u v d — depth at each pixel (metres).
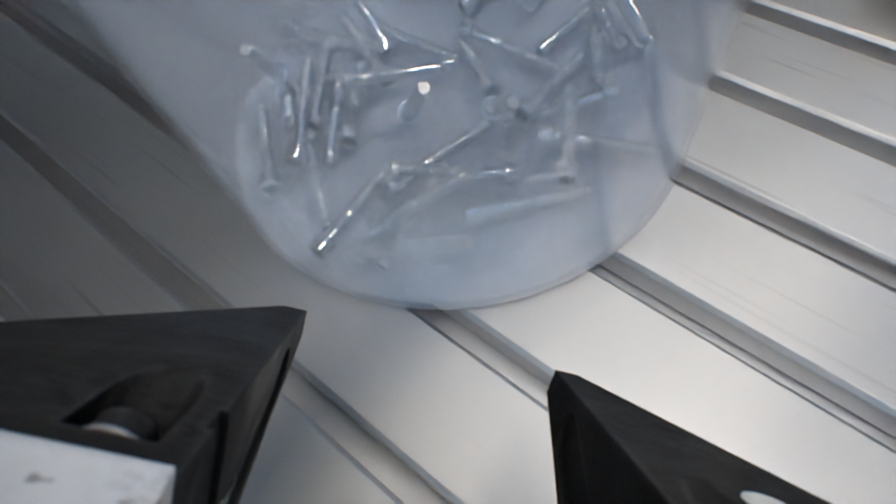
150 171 0.243
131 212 0.233
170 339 0.078
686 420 0.170
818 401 0.180
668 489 0.070
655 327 0.185
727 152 0.215
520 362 0.192
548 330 0.188
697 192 0.222
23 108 0.271
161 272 0.232
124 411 0.054
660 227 0.202
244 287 0.210
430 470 0.171
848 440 0.163
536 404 0.177
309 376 0.191
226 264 0.215
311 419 0.184
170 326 0.083
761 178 0.208
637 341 0.183
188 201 0.232
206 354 0.075
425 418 0.179
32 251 0.229
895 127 0.212
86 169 0.247
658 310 0.189
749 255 0.194
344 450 0.178
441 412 0.179
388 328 0.195
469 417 0.178
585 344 0.185
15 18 0.328
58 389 0.056
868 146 0.216
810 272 0.188
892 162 0.214
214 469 0.065
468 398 0.180
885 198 0.198
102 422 0.053
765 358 0.185
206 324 0.088
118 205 0.235
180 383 0.068
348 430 0.192
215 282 0.212
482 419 0.177
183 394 0.066
